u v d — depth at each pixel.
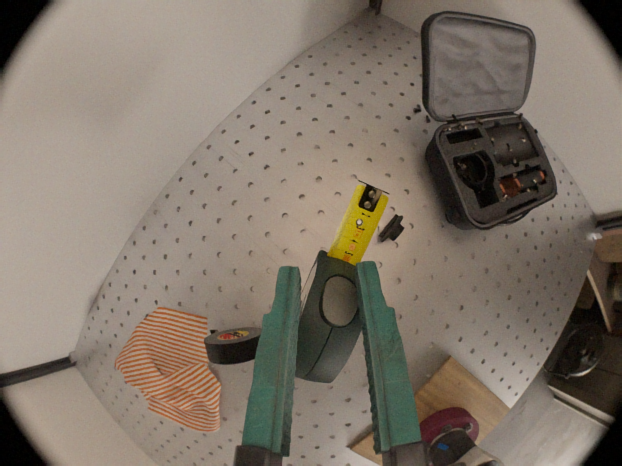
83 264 0.394
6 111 0.088
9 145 0.119
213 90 0.421
